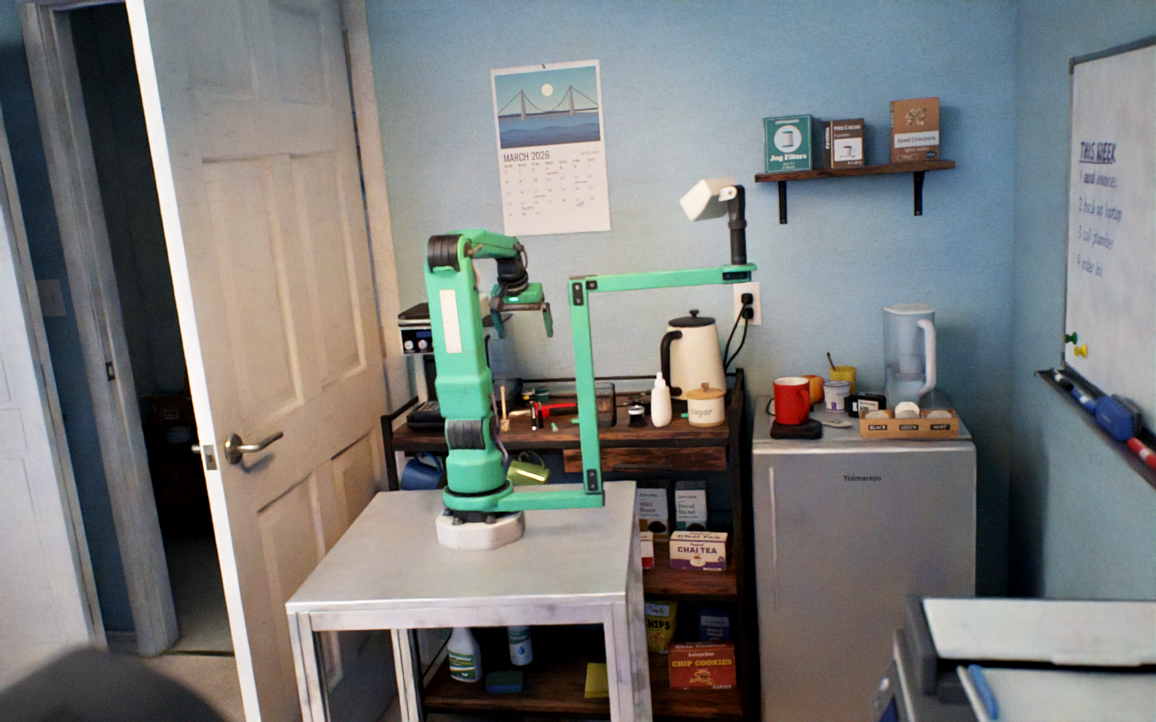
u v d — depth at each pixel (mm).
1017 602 1149
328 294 2621
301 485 2465
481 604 1738
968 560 2223
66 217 3040
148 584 3326
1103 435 1600
